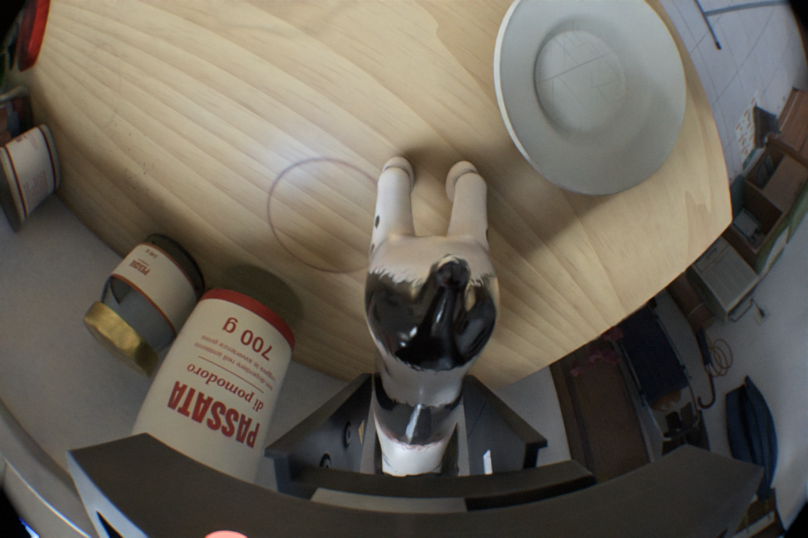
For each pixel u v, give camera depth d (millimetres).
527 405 424
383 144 107
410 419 79
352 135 105
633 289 156
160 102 84
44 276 81
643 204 113
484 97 92
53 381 59
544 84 81
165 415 72
